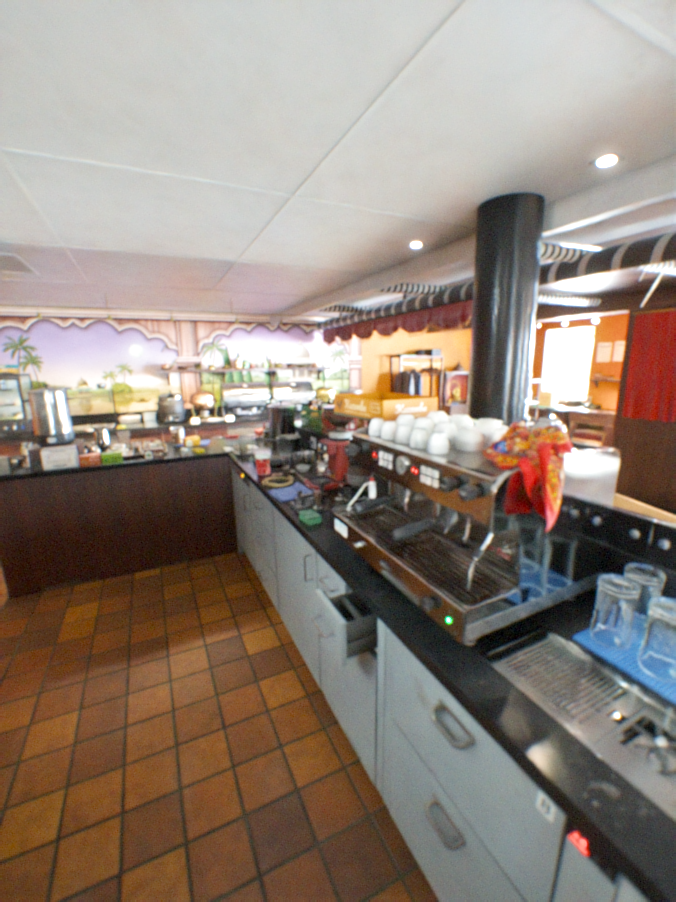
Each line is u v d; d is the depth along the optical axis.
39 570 2.793
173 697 1.916
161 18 0.802
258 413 5.839
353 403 1.650
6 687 1.966
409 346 7.032
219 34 0.849
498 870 0.811
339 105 1.103
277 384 5.545
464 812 0.898
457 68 0.962
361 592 1.198
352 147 1.325
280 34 0.853
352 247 2.482
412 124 1.197
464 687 0.821
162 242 2.307
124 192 1.629
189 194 1.668
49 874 1.213
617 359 5.964
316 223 2.048
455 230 2.178
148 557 3.116
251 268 2.978
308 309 4.495
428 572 1.032
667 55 0.905
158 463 3.011
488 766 0.807
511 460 0.896
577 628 0.997
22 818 1.373
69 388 4.525
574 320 6.500
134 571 3.089
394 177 1.547
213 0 0.764
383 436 1.314
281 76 0.984
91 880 1.202
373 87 1.030
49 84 0.981
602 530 1.047
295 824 1.366
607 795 0.602
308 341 6.186
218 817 1.388
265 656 2.189
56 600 2.728
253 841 1.315
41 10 0.768
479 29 0.843
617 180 1.523
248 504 2.760
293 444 2.743
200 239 2.271
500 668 0.869
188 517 3.195
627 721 0.730
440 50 0.904
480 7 0.788
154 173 1.466
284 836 1.329
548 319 4.962
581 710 0.758
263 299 4.382
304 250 2.532
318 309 4.323
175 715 1.813
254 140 1.273
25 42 0.845
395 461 1.165
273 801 1.443
